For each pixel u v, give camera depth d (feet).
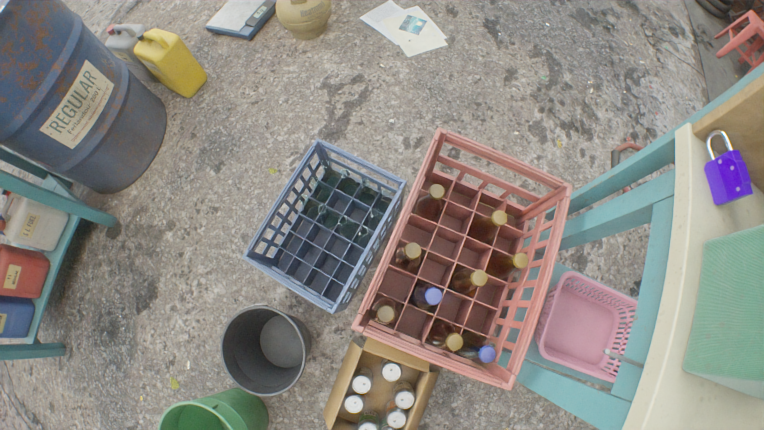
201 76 4.049
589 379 2.322
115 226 3.606
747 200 0.860
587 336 2.418
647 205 1.270
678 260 0.843
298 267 3.416
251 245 2.631
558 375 1.435
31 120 1.984
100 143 2.915
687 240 0.829
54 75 1.990
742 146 0.793
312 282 3.370
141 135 3.502
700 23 4.848
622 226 1.562
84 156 2.818
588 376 2.330
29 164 2.928
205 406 2.146
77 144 2.655
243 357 2.805
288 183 2.768
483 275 1.819
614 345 2.309
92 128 2.726
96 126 2.765
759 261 0.536
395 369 2.782
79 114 2.482
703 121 0.877
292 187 2.858
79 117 2.498
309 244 3.400
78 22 2.181
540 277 1.736
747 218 0.839
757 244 0.559
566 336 2.430
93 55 2.461
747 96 0.630
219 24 4.324
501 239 2.569
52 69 1.951
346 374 2.822
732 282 0.624
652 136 3.858
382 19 4.368
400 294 2.467
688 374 0.701
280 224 3.026
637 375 0.915
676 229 0.903
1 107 1.612
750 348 0.471
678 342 0.735
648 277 1.098
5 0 1.351
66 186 3.712
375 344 2.894
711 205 0.859
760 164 0.776
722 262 0.694
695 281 0.786
